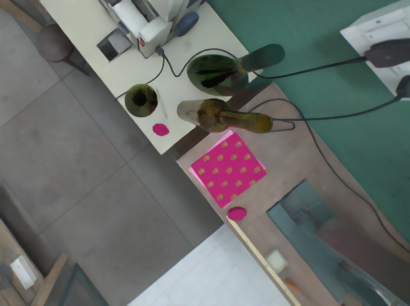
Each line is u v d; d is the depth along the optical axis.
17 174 1.258
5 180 1.256
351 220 0.502
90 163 1.260
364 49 0.263
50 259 1.233
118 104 1.277
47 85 1.284
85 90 1.282
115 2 0.472
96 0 0.531
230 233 1.238
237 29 0.514
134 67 0.522
